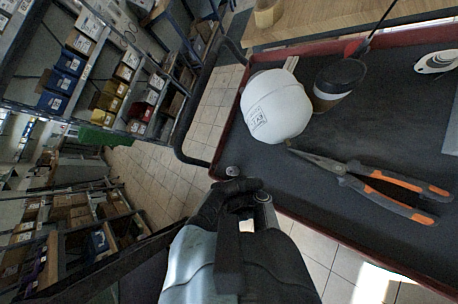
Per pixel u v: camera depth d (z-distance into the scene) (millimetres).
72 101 783
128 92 1054
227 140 350
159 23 1371
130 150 2408
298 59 299
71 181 2200
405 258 152
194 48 1434
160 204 1561
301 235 784
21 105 781
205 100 1595
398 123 186
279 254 67
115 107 1016
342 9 255
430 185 145
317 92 188
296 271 62
